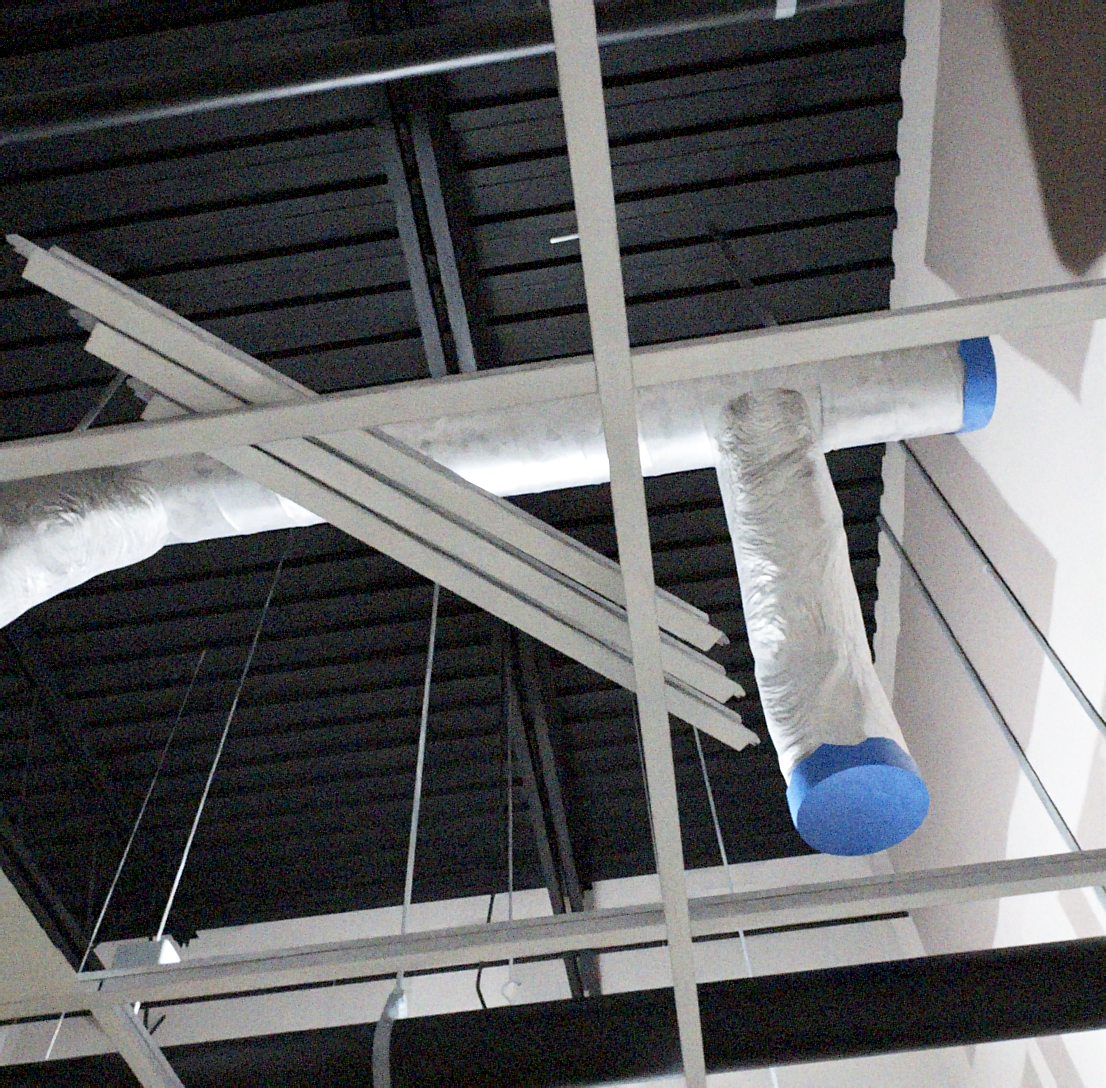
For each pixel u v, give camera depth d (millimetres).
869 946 4185
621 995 1368
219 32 2625
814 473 1730
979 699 2847
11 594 1384
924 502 3080
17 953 1010
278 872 4475
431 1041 1342
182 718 3946
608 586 828
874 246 3043
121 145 2805
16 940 999
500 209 2941
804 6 977
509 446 1867
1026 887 1009
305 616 3738
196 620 3683
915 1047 1306
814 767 1479
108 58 2649
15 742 3984
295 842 4369
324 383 3224
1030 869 1024
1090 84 1840
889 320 669
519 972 4318
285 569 3572
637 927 1022
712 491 3503
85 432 723
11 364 3109
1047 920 2579
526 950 1036
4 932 991
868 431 1877
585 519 3535
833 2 977
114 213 2906
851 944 4204
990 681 2744
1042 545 2306
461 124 2772
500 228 2934
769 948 4243
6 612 1406
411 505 776
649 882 4600
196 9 2627
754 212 2973
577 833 4395
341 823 4368
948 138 2514
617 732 4127
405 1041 1346
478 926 1060
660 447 1871
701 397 1849
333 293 3055
